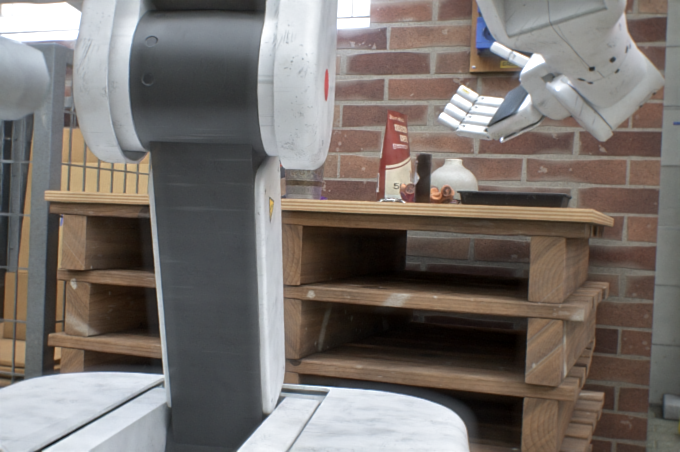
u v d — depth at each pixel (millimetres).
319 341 1527
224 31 800
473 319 2103
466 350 1641
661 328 3039
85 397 955
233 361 912
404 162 1807
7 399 926
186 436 957
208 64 792
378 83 2187
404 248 2075
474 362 1499
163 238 873
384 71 2181
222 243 865
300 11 780
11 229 2495
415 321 2153
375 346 1657
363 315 1745
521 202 1400
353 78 2210
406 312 2036
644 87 998
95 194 1561
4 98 193
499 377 1357
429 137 2141
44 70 203
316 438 820
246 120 801
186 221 862
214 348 910
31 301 1671
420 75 2149
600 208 2001
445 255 2127
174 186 851
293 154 809
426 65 2144
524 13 853
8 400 921
